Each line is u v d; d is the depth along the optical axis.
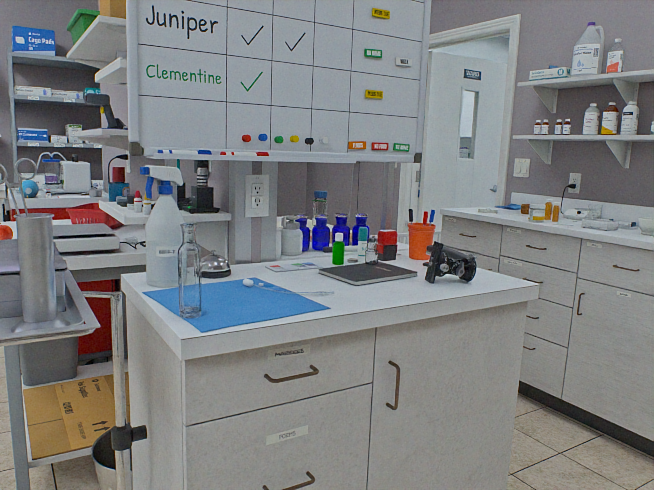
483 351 1.288
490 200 4.801
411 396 1.186
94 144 4.183
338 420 1.088
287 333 0.965
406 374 1.166
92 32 1.721
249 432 0.982
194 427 0.922
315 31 1.388
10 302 0.876
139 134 1.205
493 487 1.406
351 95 1.478
